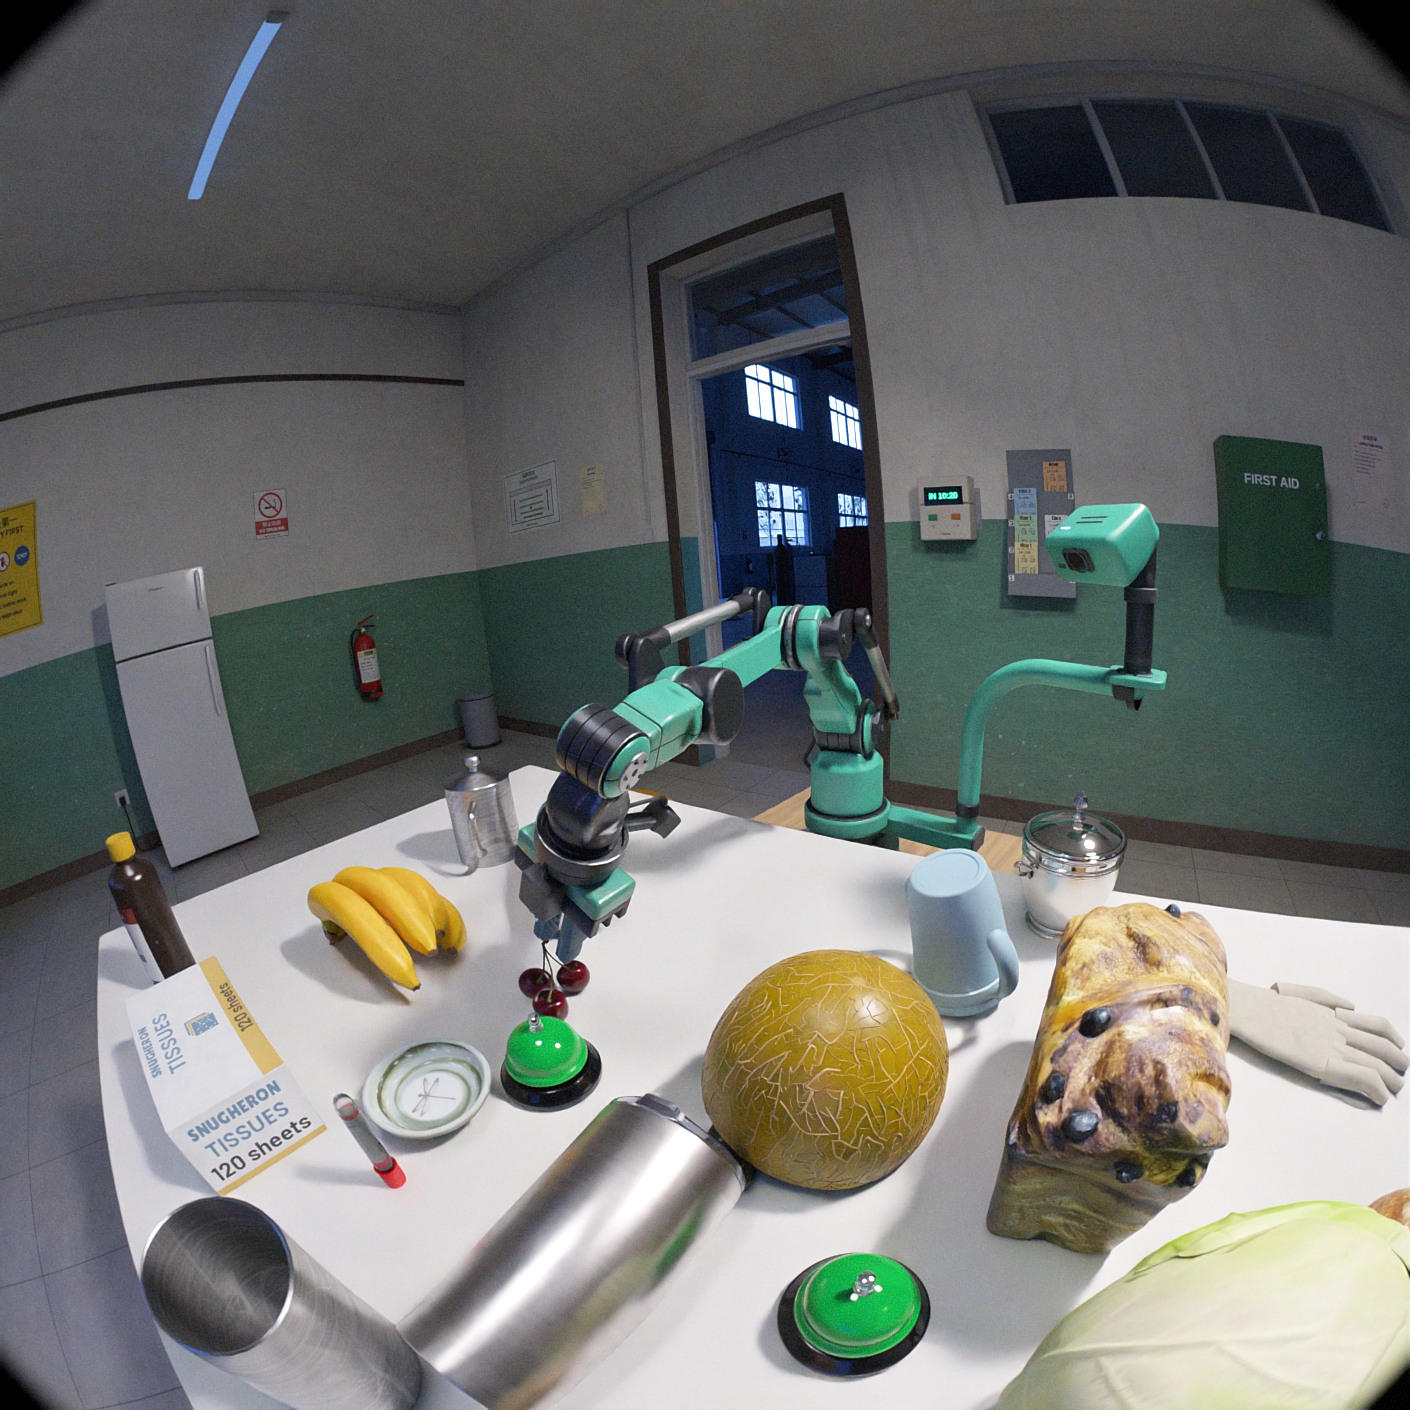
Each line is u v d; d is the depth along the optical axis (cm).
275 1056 27.5
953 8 84.7
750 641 49.8
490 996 45.1
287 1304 9.6
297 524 294.9
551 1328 14.0
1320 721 131.8
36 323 113.1
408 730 376.8
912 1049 26.4
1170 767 175.4
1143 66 75.3
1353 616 115.4
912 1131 25.3
